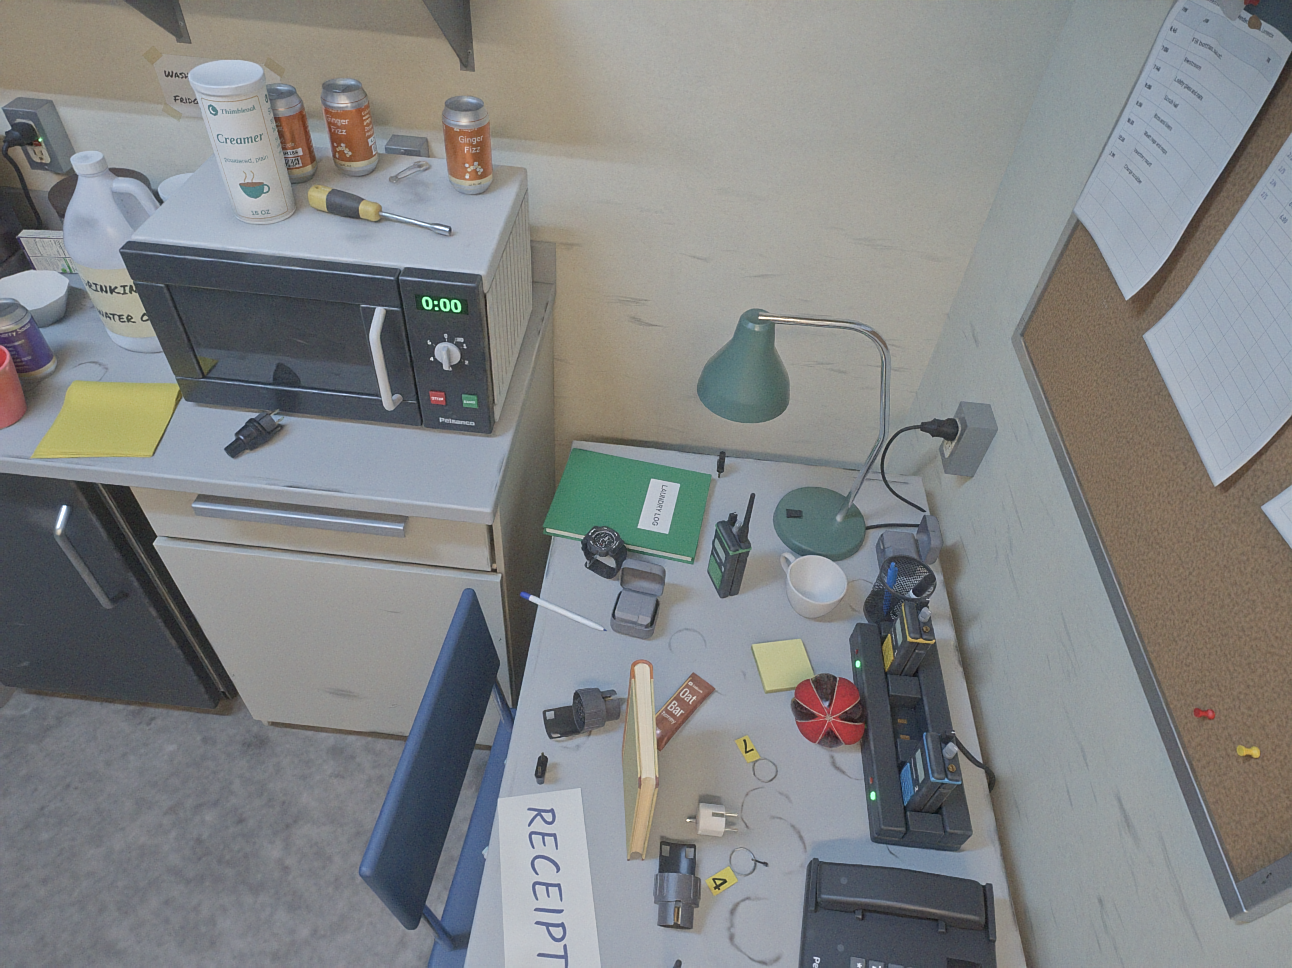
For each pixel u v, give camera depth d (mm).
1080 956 914
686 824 1033
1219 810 711
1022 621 1133
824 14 1216
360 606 1447
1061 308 1091
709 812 1008
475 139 1160
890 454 1838
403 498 1177
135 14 1300
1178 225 828
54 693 1894
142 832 1697
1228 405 741
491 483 1208
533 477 1590
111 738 1829
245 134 1044
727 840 1023
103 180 1202
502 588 1388
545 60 1297
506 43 1283
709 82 1299
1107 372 963
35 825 1694
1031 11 1190
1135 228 904
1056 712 1019
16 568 1476
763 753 1104
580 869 987
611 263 1549
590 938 937
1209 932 724
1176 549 805
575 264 1557
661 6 1227
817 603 1194
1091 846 915
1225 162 772
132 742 1826
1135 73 993
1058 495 1071
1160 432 850
